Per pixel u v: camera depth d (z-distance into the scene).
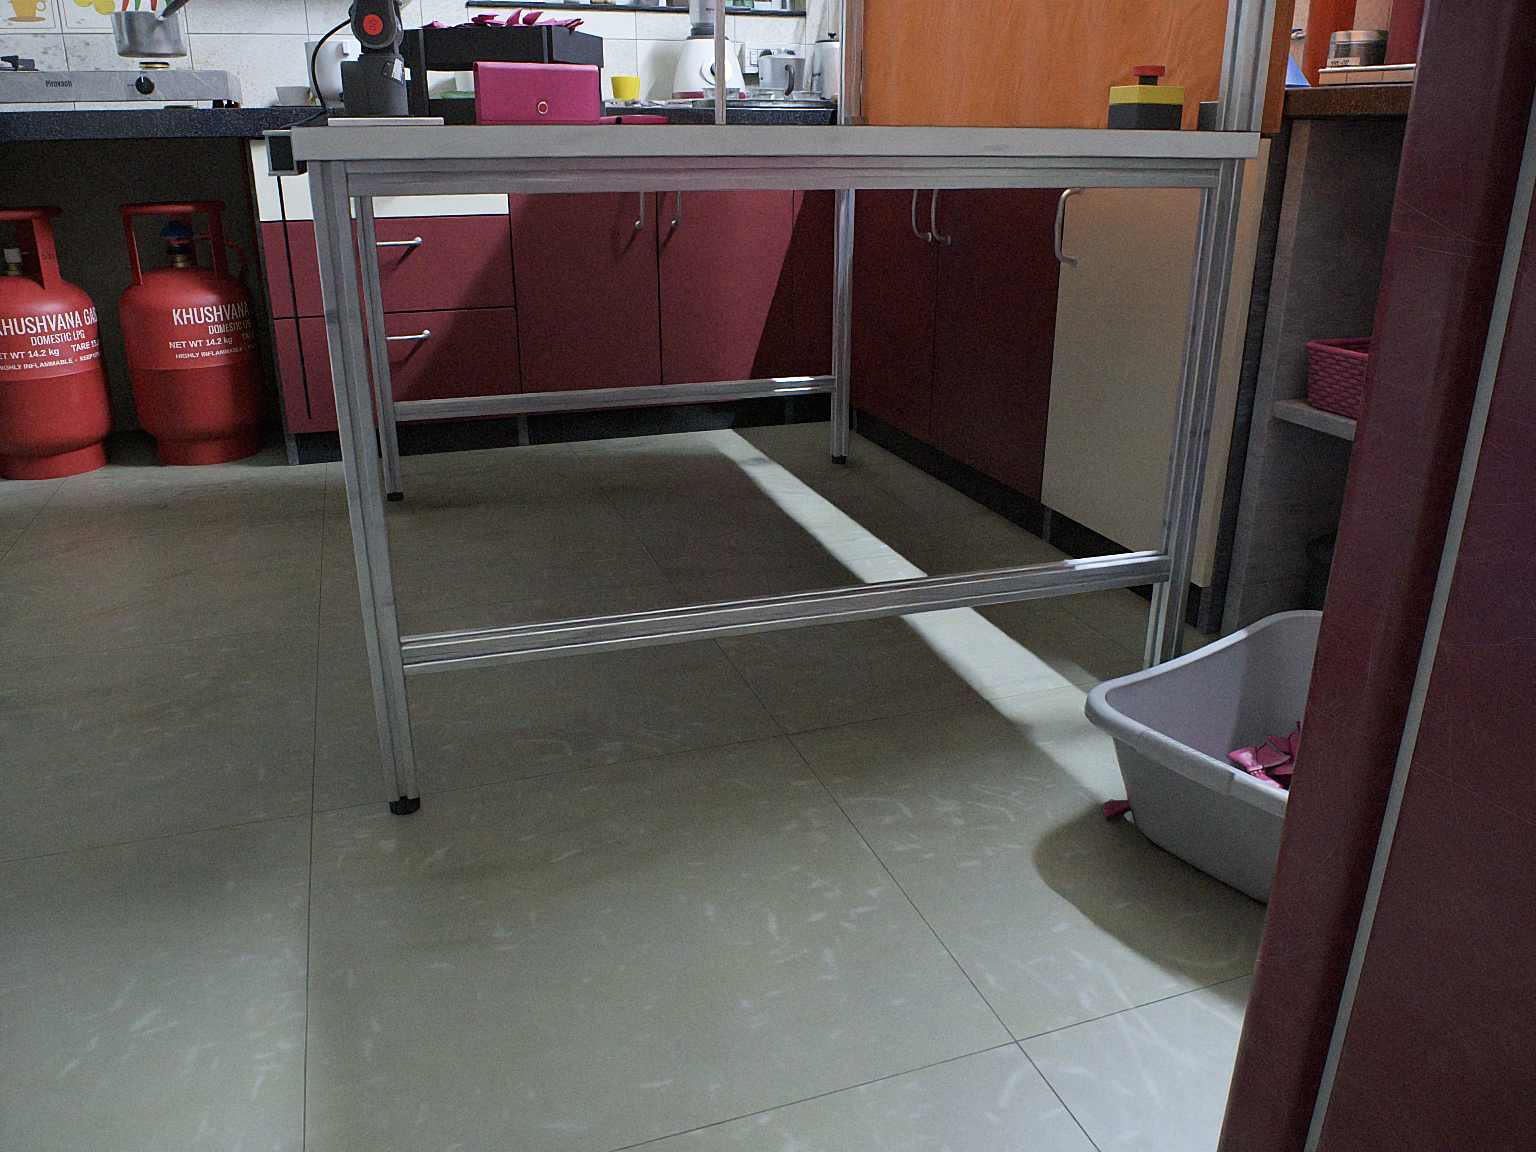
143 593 2.053
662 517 2.470
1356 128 1.607
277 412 3.329
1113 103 1.488
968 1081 0.990
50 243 2.647
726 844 1.328
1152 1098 0.969
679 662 1.789
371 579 1.282
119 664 1.773
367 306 2.421
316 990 1.092
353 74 1.600
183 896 1.227
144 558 2.226
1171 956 1.142
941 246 2.548
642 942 1.164
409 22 3.099
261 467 2.847
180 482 2.723
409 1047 1.024
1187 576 1.618
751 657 1.807
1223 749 1.472
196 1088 0.974
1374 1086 0.474
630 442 3.076
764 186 1.258
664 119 1.895
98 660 1.786
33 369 2.640
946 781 1.459
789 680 1.731
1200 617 1.897
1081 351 2.095
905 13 2.333
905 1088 0.983
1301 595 1.873
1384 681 0.451
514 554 2.250
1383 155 1.638
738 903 1.225
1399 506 0.432
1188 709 1.425
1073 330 2.110
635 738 1.562
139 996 1.079
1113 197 1.951
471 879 1.262
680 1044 1.031
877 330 2.917
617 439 3.107
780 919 1.200
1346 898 0.486
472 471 2.809
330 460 2.888
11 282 2.626
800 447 3.029
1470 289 0.396
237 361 2.824
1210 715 1.453
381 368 2.480
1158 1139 0.928
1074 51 1.809
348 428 1.213
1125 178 1.384
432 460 2.906
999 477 2.427
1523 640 0.389
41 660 1.785
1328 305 1.694
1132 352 1.954
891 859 1.300
